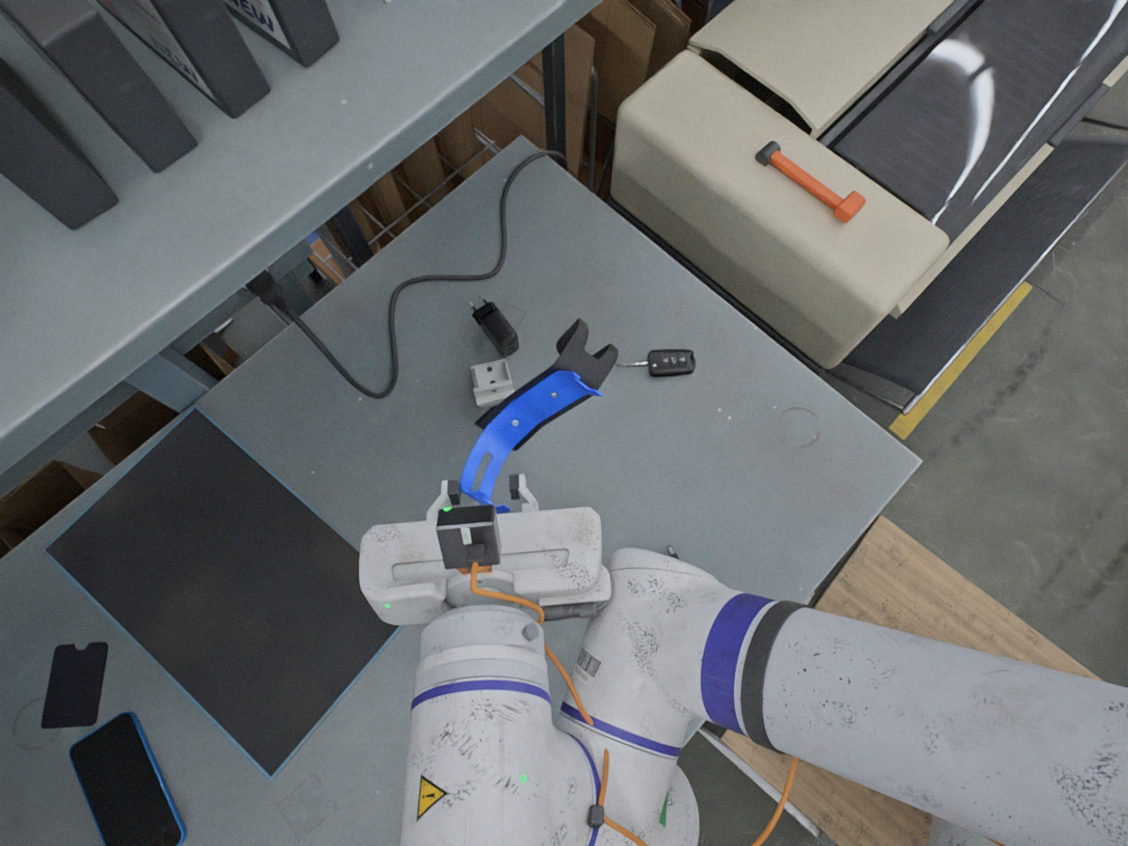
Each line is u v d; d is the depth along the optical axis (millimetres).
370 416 898
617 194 1199
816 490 867
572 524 557
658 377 915
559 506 860
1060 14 1074
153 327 392
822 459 879
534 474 873
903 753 380
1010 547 1737
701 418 897
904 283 928
